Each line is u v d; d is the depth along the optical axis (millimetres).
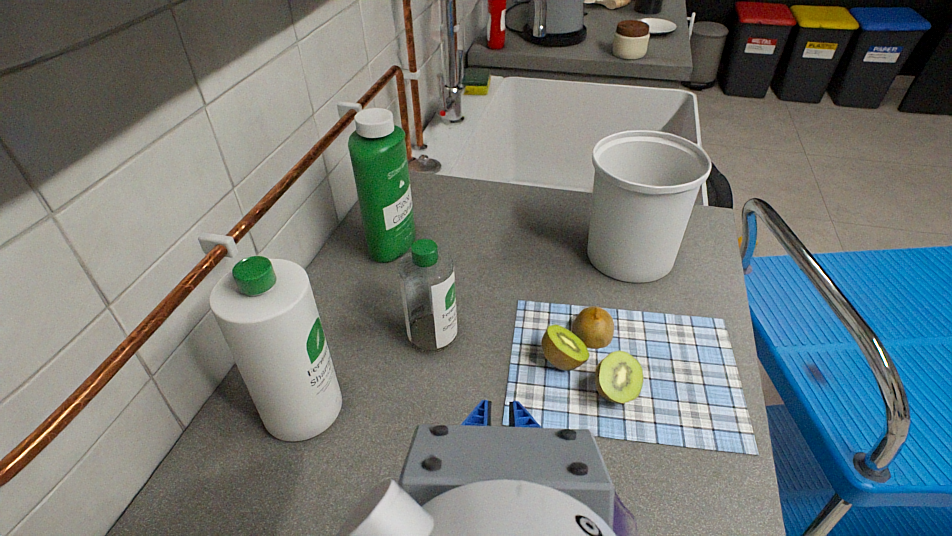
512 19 1729
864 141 2940
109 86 476
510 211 939
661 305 762
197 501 558
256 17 653
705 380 662
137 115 509
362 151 725
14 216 416
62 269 458
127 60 490
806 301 1023
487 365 685
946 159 2780
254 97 672
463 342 715
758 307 1014
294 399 563
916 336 952
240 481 574
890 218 2412
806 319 987
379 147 726
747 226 1022
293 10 723
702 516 539
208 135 605
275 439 612
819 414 836
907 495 757
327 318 752
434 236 889
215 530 535
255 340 501
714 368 675
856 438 804
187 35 553
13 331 428
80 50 447
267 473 581
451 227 907
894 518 1239
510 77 1482
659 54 1482
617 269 788
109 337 514
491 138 1406
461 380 668
